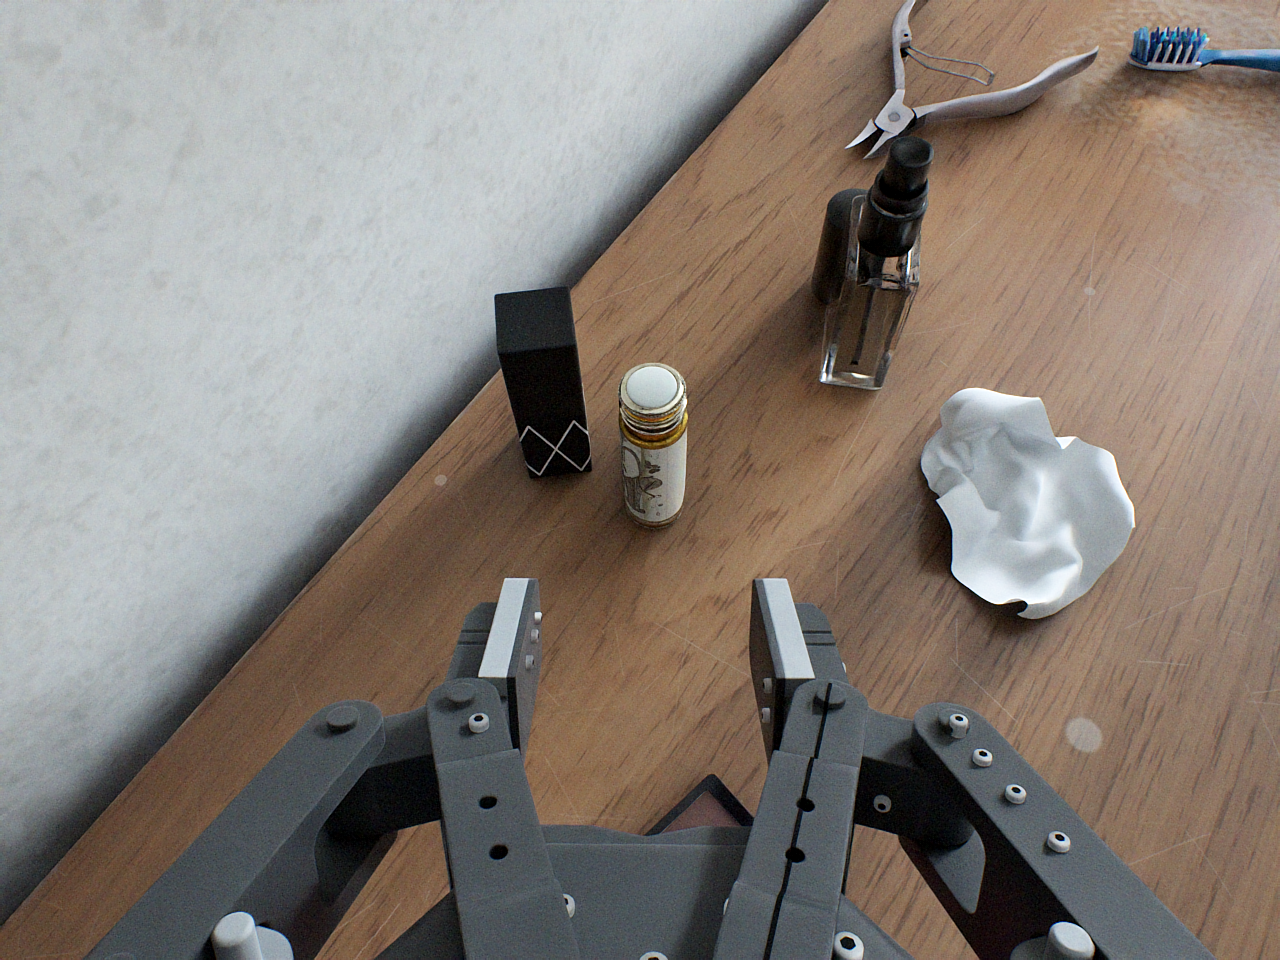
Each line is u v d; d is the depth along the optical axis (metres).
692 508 0.308
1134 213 0.365
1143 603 0.285
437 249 0.309
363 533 0.309
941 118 0.392
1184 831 0.252
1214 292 0.344
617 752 0.270
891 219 0.268
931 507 0.305
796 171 0.385
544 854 0.116
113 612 0.262
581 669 0.282
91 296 0.207
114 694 0.280
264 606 0.324
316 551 0.336
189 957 0.109
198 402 0.250
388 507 0.314
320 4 0.221
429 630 0.291
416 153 0.276
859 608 0.288
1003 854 0.125
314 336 0.277
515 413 0.281
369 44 0.240
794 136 0.396
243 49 0.209
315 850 0.149
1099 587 0.288
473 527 0.309
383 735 0.149
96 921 0.253
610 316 0.351
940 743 0.141
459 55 0.271
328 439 0.309
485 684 0.157
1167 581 0.288
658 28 0.361
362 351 0.301
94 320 0.211
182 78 0.200
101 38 0.181
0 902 0.282
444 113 0.278
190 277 0.228
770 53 0.467
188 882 0.119
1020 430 0.289
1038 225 0.364
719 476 0.314
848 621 0.286
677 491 0.288
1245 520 0.297
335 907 0.140
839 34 0.428
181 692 0.308
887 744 0.149
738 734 0.271
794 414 0.325
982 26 0.427
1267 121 0.388
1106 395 0.324
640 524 0.305
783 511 0.306
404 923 0.249
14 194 0.182
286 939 0.120
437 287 0.319
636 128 0.385
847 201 0.319
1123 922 0.111
